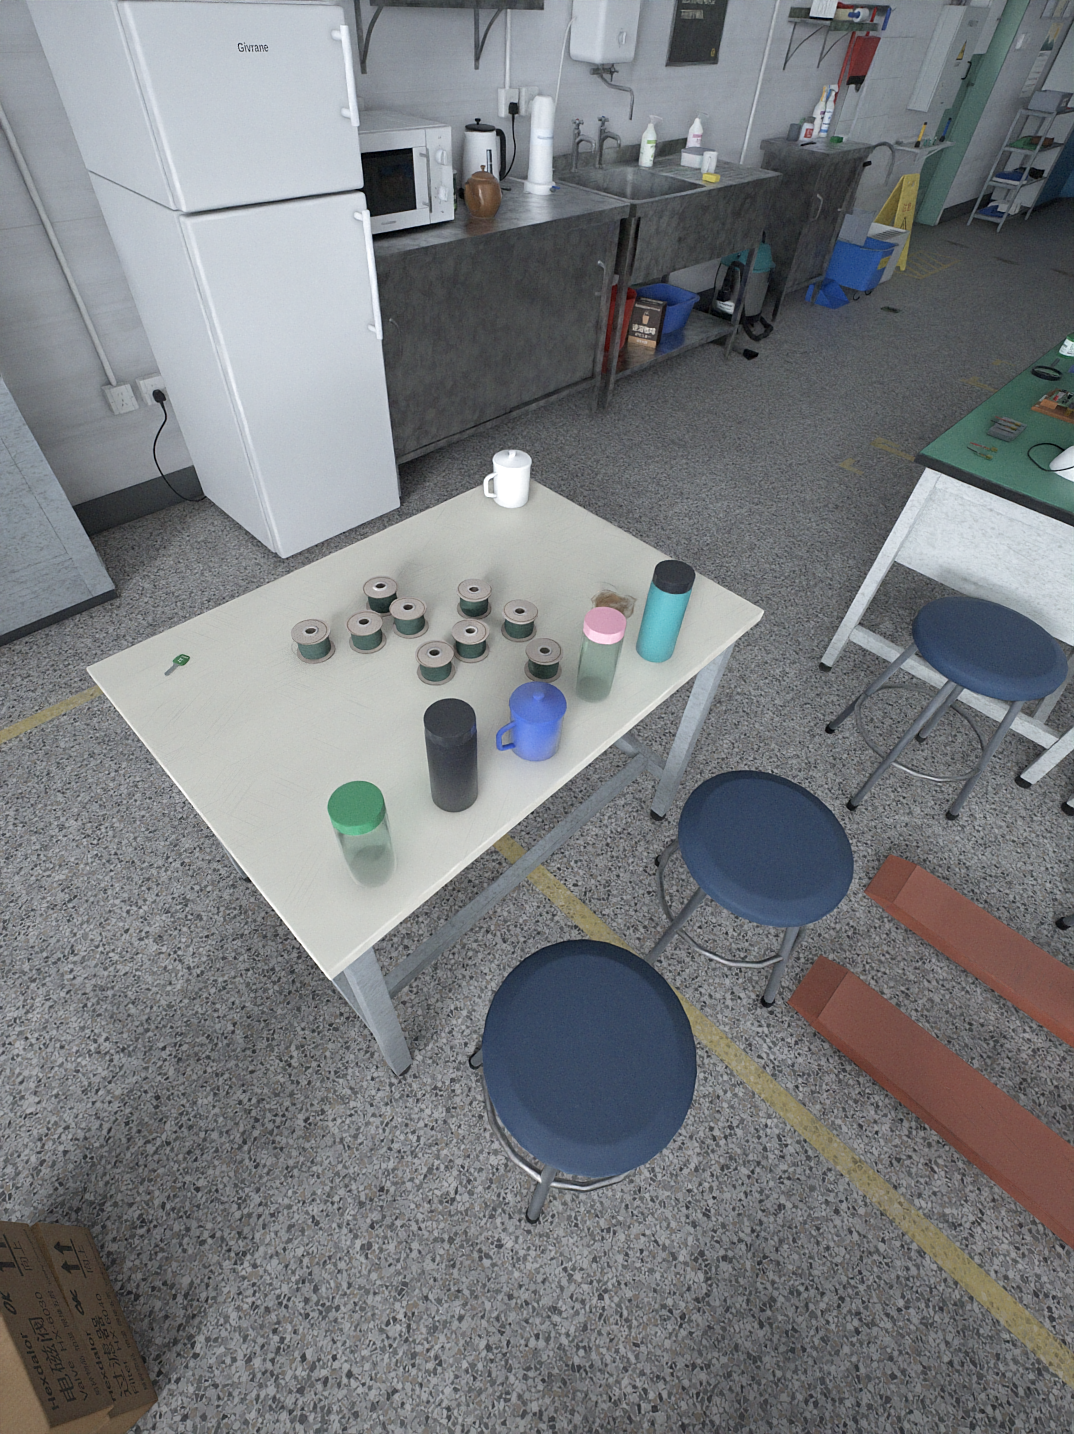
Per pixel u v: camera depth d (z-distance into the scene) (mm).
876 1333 1144
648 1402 1075
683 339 3645
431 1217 1217
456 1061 1390
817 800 1343
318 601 1219
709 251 3247
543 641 1113
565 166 3076
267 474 2182
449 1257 1181
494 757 1003
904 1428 1070
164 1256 1162
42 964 1476
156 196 1682
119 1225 1186
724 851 1246
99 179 1863
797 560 2657
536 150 2655
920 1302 1174
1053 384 1990
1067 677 1978
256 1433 1030
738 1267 1193
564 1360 1102
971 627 1568
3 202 1858
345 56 1639
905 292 5079
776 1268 1195
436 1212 1222
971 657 1497
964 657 1495
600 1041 1015
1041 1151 1264
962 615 1596
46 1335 893
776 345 4203
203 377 2068
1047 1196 1217
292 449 2196
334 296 2009
